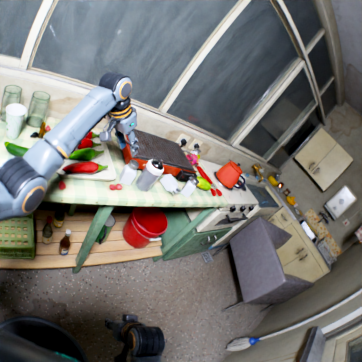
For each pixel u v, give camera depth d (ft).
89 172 2.049
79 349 1.917
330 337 2.090
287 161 8.499
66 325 2.601
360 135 5.874
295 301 5.115
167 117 3.488
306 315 3.458
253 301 4.403
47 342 1.699
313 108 5.604
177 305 4.426
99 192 2.042
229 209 4.258
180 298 4.646
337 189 6.644
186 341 3.702
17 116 1.502
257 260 4.829
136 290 4.145
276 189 7.769
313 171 6.888
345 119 6.416
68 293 3.123
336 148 6.159
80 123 1.144
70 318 2.760
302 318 3.457
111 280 3.967
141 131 3.142
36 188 0.916
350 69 4.076
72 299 3.084
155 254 4.694
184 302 4.609
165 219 4.666
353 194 5.670
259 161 6.590
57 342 1.795
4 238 2.531
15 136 1.665
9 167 0.816
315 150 6.867
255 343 3.740
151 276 4.694
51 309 2.648
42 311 2.497
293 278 4.144
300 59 3.761
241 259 5.361
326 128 7.154
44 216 3.501
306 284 4.358
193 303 4.729
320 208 7.160
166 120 3.532
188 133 4.008
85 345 2.510
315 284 5.250
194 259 6.061
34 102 2.091
